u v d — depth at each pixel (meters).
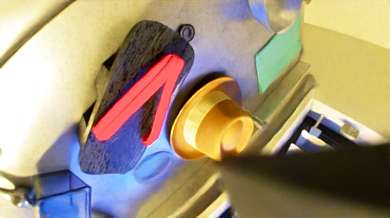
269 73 0.568
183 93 0.370
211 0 0.288
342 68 0.660
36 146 0.222
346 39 0.737
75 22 0.183
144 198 0.496
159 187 0.515
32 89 0.186
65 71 0.205
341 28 0.759
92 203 0.364
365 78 0.586
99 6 0.191
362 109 0.530
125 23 0.223
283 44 0.541
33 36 0.160
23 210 0.249
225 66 0.411
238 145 0.471
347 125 0.537
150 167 0.431
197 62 0.348
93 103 0.255
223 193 0.550
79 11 0.179
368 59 0.624
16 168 0.212
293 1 0.366
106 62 0.236
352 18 0.671
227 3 0.313
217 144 0.363
